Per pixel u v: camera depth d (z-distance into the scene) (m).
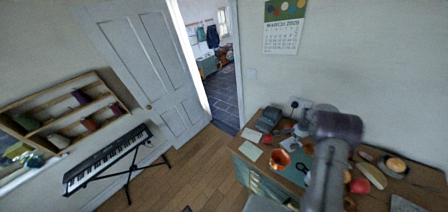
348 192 0.527
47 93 0.911
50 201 1.122
